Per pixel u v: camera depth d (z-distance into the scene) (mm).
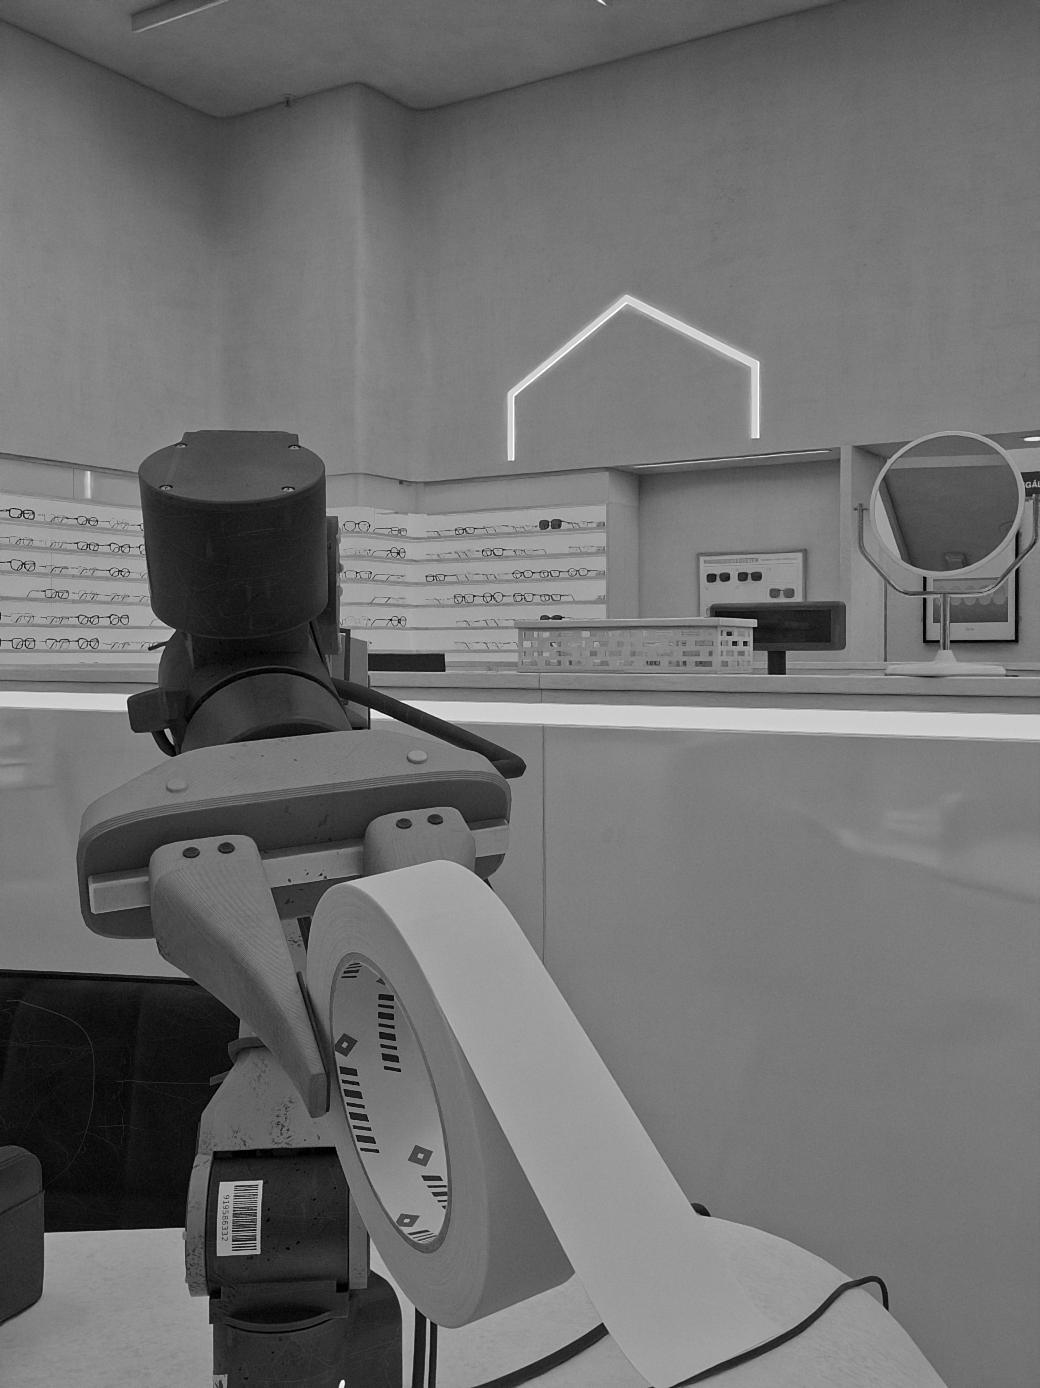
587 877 1822
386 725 2000
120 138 6666
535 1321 790
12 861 2462
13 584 6403
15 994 1244
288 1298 617
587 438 6619
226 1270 608
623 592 6749
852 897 1628
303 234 6939
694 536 6726
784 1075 1677
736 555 6593
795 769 1664
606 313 6544
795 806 1664
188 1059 1197
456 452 7035
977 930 1550
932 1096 1581
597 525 6658
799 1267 908
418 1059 327
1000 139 5564
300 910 396
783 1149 1680
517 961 266
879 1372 785
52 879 2404
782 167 6065
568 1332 777
